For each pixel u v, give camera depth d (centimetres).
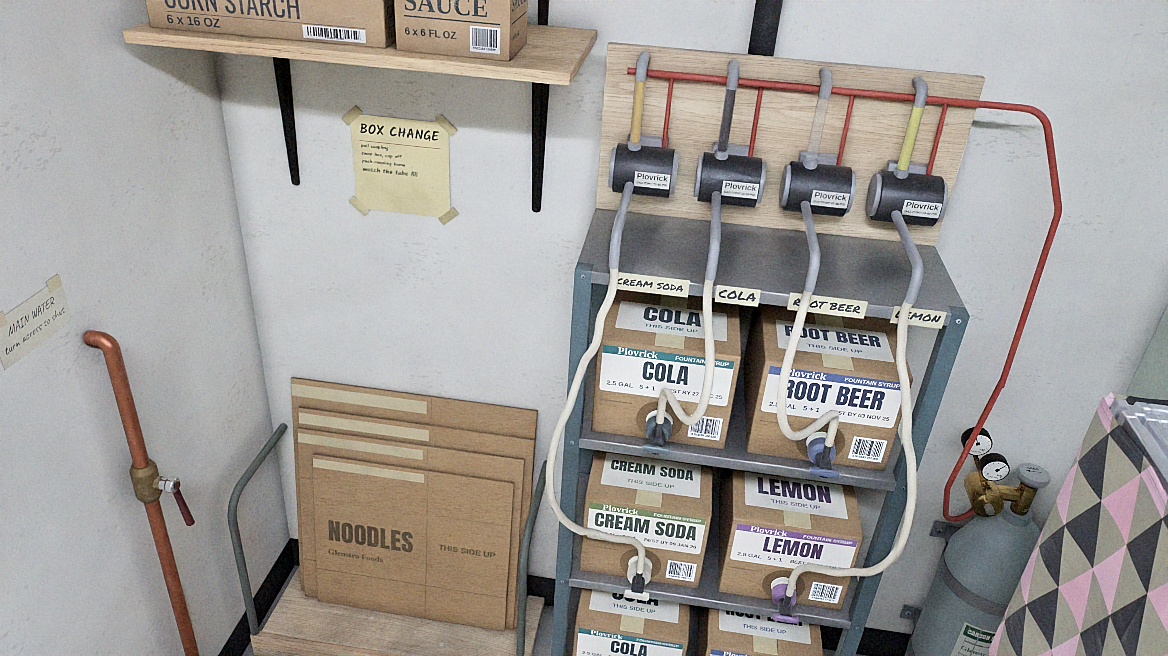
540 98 160.1
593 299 178.7
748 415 159.2
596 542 171.8
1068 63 145.7
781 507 166.8
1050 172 142.6
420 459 205.8
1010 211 159.9
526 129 165.8
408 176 174.3
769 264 144.3
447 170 172.4
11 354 125.0
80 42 131.1
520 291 184.2
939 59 148.4
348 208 180.3
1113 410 82.1
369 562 217.8
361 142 172.1
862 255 149.5
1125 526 76.1
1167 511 69.4
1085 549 82.2
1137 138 150.1
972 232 163.0
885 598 213.1
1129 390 173.4
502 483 203.9
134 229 149.9
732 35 151.5
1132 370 172.3
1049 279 165.4
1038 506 192.4
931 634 193.9
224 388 188.2
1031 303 152.2
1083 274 163.9
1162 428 78.3
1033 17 143.0
